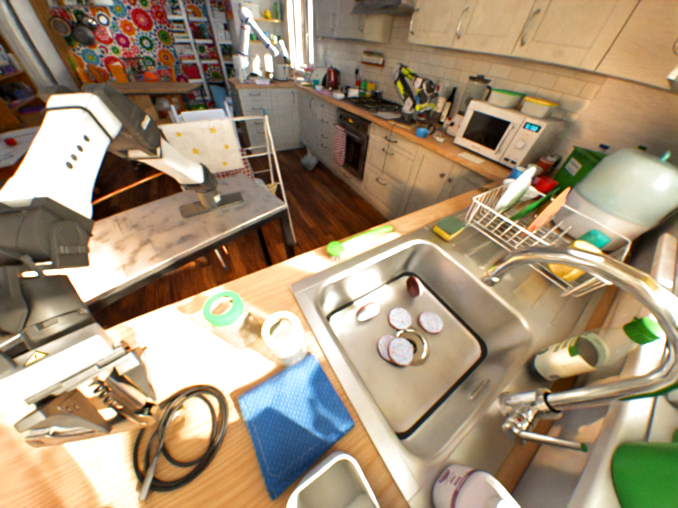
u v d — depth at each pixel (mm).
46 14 2410
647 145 925
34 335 177
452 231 643
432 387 509
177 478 259
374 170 2000
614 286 588
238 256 1673
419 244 656
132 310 1277
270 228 1941
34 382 134
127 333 384
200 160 1172
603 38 754
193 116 1660
